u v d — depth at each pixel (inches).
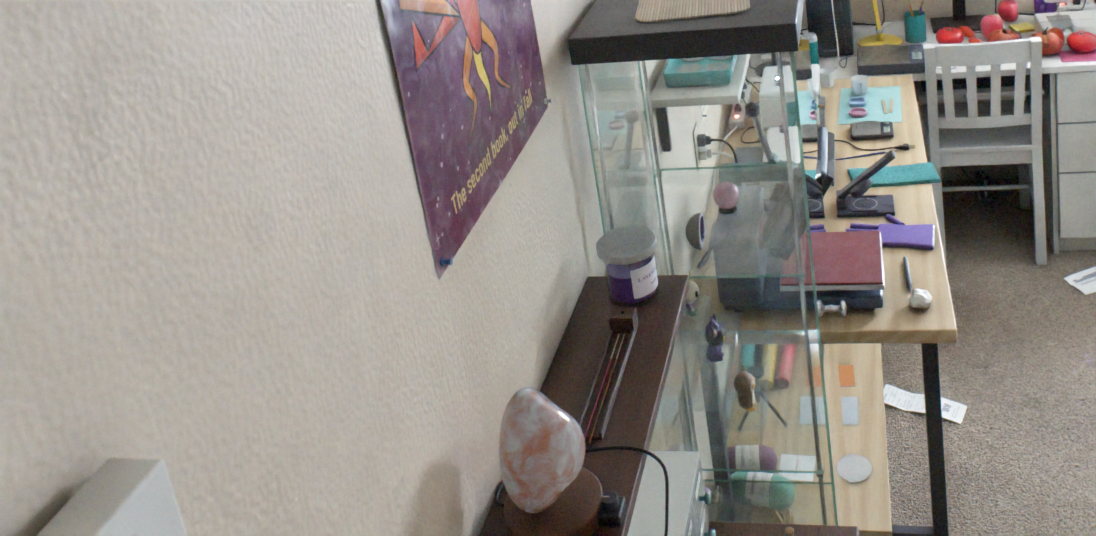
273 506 31.67
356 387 37.09
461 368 46.27
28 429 22.94
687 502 64.51
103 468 24.19
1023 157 145.23
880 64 145.41
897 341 88.48
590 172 69.40
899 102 133.87
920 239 100.48
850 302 91.08
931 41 156.20
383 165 40.36
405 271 41.55
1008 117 143.15
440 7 46.71
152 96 27.69
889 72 145.32
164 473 24.25
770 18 62.88
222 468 29.42
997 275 146.47
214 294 29.64
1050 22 149.25
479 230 49.51
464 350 46.74
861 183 107.20
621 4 70.09
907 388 126.12
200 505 28.38
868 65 145.81
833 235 97.90
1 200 22.68
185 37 29.20
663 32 63.08
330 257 36.00
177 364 27.88
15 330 22.79
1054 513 105.04
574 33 65.21
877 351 121.17
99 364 25.14
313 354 34.49
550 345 58.62
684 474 66.86
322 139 36.05
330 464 35.03
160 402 27.13
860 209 107.47
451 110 47.00
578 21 69.20
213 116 30.18
